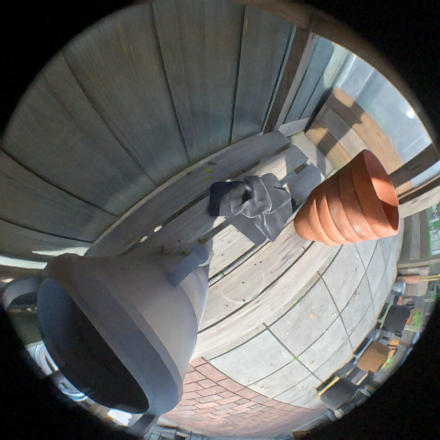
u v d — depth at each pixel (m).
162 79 0.158
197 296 0.171
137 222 0.356
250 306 0.305
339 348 0.387
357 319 0.442
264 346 0.464
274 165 0.410
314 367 0.364
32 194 0.085
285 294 0.311
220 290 0.316
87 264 0.053
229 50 0.139
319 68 0.209
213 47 0.122
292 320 0.500
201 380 0.387
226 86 0.254
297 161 0.420
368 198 0.099
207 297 0.311
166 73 0.145
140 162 0.332
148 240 0.345
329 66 0.188
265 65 0.206
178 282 0.122
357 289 0.514
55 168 0.124
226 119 0.387
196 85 0.215
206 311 0.301
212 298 0.310
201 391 0.346
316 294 0.531
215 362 0.436
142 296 0.069
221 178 0.392
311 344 0.445
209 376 0.400
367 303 0.468
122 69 0.085
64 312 0.072
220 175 0.395
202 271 0.306
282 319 0.504
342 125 0.472
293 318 0.502
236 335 0.281
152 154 0.339
